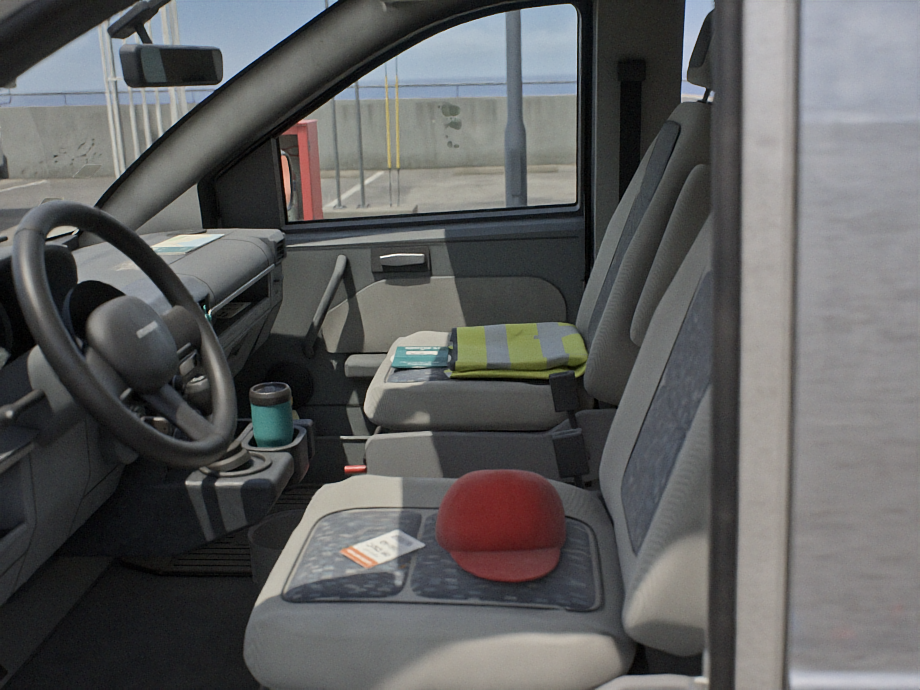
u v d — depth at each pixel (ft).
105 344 3.797
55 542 4.463
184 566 6.834
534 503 4.023
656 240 5.891
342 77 7.589
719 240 2.367
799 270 2.245
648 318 5.796
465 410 6.239
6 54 2.542
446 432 6.219
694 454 3.271
